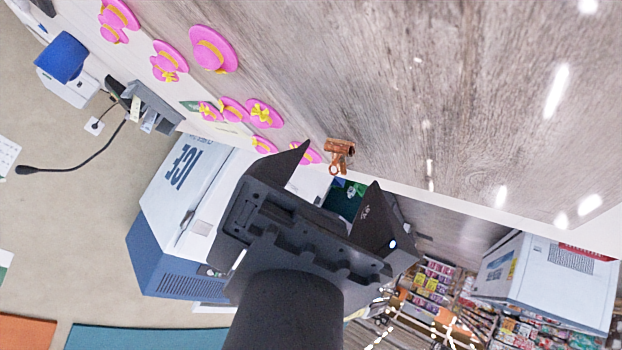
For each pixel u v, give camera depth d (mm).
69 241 918
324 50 110
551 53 53
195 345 1730
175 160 1158
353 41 96
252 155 968
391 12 74
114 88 484
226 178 892
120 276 1181
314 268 100
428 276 6086
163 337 1459
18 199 691
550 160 90
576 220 113
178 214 861
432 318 5686
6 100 582
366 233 155
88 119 908
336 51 107
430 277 5938
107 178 1049
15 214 684
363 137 176
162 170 1198
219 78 200
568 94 60
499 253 2129
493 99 83
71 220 919
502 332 4341
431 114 114
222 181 880
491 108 88
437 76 90
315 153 259
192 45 163
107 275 1112
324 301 93
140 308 1312
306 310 85
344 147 191
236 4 103
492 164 121
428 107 111
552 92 63
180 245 794
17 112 632
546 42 51
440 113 110
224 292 123
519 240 1584
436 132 125
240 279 112
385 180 239
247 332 75
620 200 76
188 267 943
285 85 161
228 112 241
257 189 101
